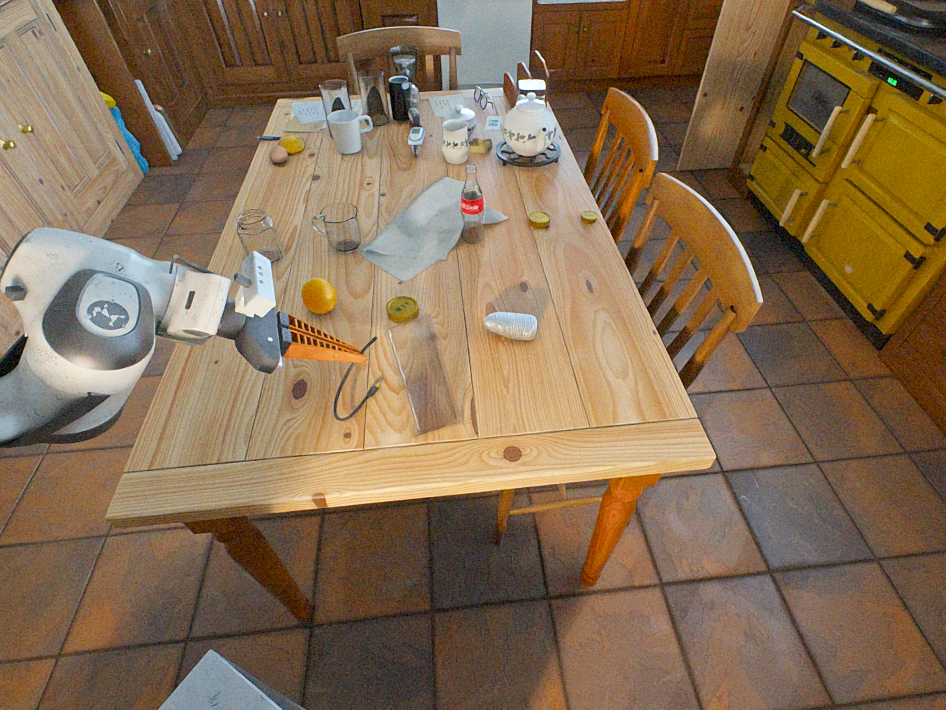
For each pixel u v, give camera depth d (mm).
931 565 1417
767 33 2417
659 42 3467
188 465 781
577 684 1233
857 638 1296
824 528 1491
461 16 3229
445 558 1438
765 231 2511
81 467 1642
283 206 1274
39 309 464
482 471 770
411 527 1500
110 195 2593
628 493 984
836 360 1936
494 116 1625
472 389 879
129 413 1786
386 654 1278
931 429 1721
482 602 1359
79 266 502
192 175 2915
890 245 1766
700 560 1431
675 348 1077
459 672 1251
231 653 1282
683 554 1442
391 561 1434
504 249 1148
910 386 1815
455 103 1694
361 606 1355
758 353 1960
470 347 944
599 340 954
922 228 1645
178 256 567
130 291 506
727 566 1419
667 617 1332
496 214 1241
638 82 3696
